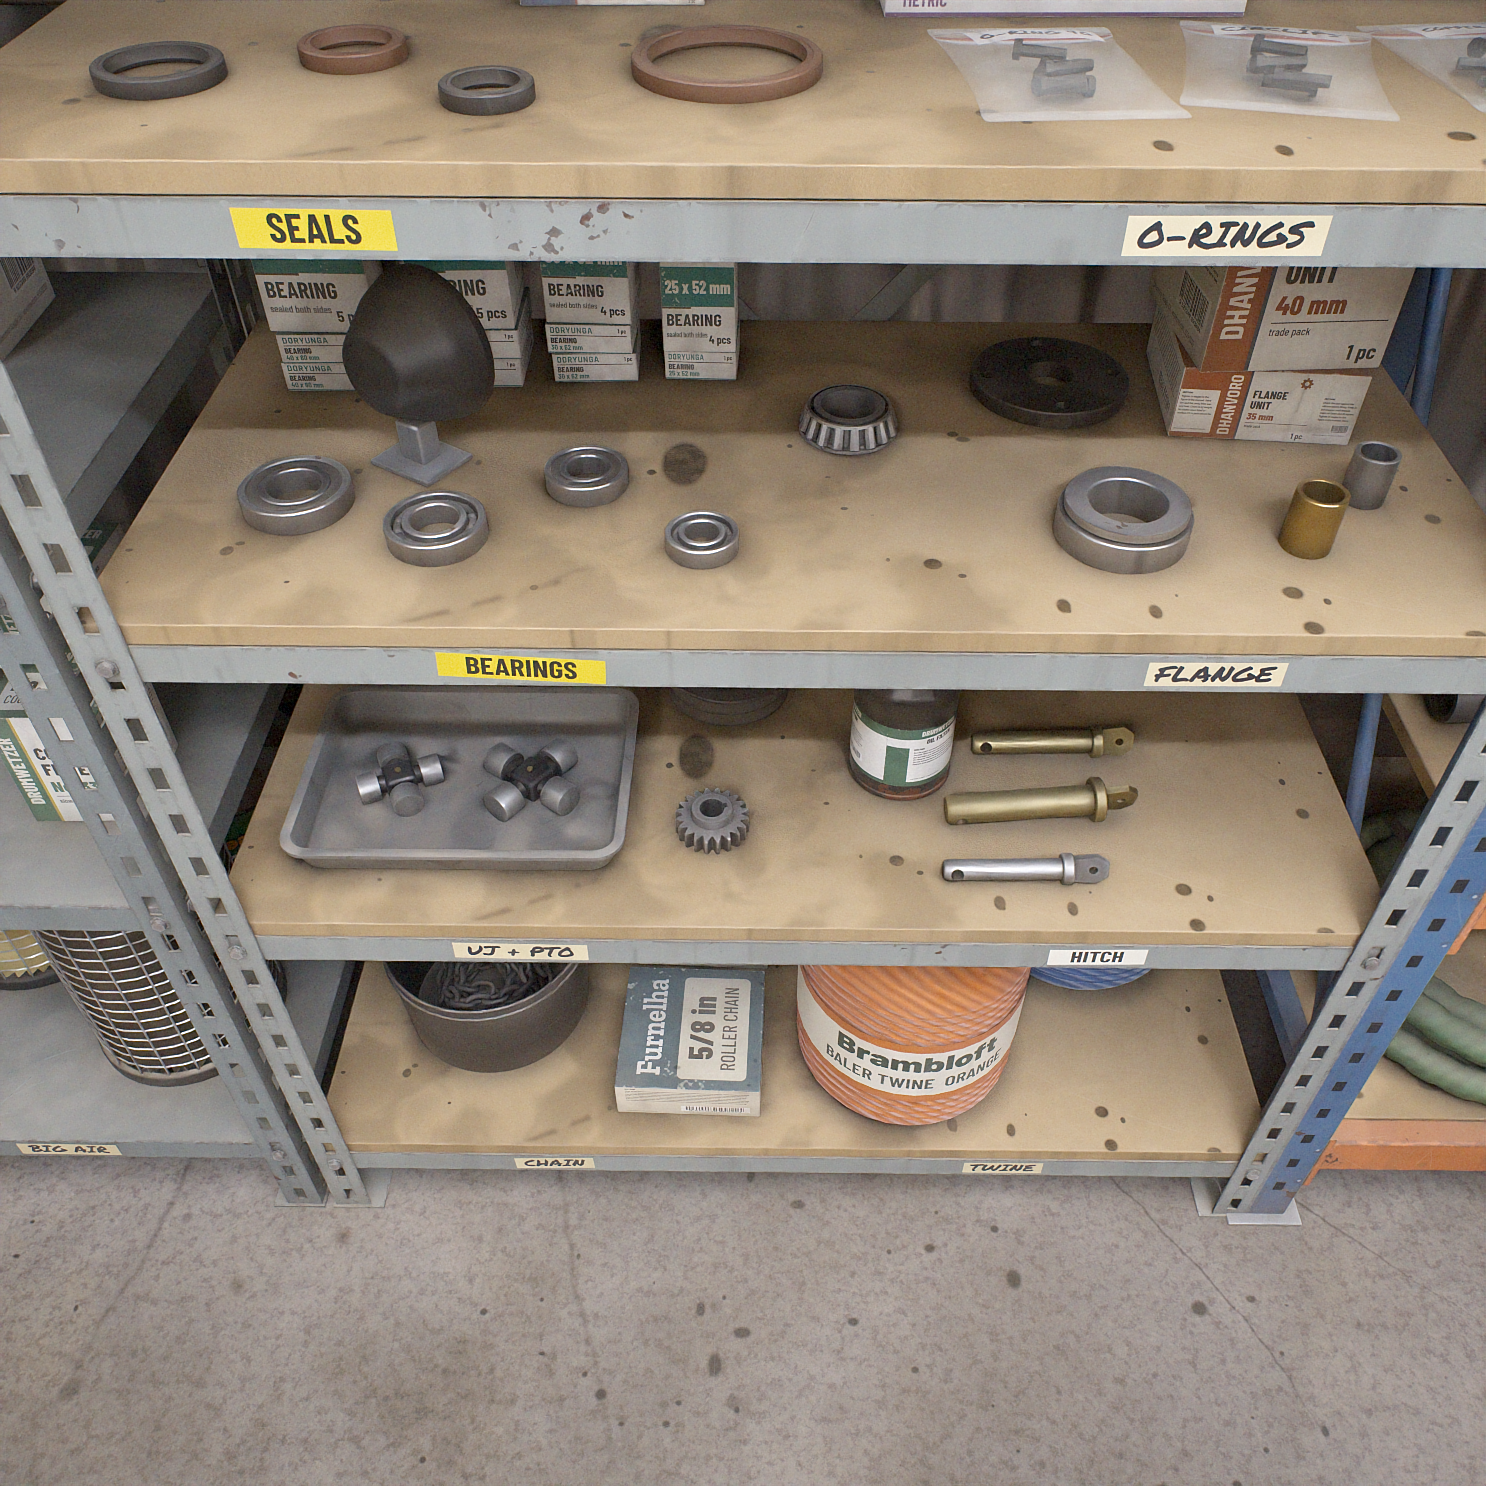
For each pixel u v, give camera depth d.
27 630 0.851
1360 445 0.942
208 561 0.902
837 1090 1.334
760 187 0.649
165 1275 1.362
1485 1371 1.297
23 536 0.798
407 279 0.909
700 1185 1.436
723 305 1.041
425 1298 1.346
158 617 0.857
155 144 0.658
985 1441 1.249
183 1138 1.334
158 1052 1.349
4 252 0.676
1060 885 1.106
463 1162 1.355
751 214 0.658
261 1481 1.222
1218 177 0.644
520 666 0.872
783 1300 1.346
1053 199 0.652
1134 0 0.815
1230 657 0.861
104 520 1.471
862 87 0.724
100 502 0.934
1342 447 1.015
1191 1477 1.227
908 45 0.779
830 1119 1.352
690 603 0.870
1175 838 1.145
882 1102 1.303
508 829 1.144
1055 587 0.884
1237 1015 1.599
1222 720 1.255
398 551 0.896
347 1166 1.357
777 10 0.830
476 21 0.811
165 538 0.922
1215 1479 1.226
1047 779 1.196
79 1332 1.320
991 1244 1.389
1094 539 0.887
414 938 1.086
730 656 0.865
